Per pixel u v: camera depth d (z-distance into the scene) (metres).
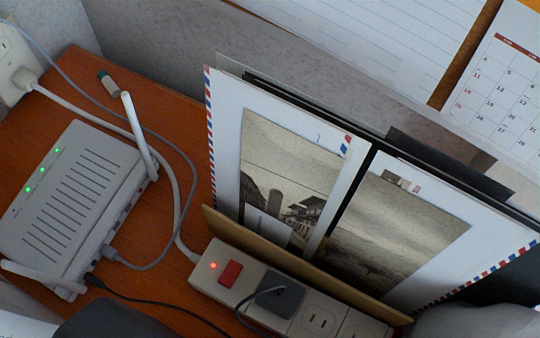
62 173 0.452
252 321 0.415
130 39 0.603
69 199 0.438
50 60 0.450
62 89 0.545
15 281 0.418
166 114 0.530
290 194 0.323
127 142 0.509
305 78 0.482
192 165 0.489
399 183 0.245
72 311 0.408
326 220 0.332
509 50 0.244
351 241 0.330
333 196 0.299
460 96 0.297
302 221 0.348
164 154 0.503
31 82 0.482
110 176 0.453
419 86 0.291
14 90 0.494
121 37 0.611
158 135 0.511
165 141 0.507
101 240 0.422
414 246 0.286
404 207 0.258
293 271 0.413
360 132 0.256
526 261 0.261
